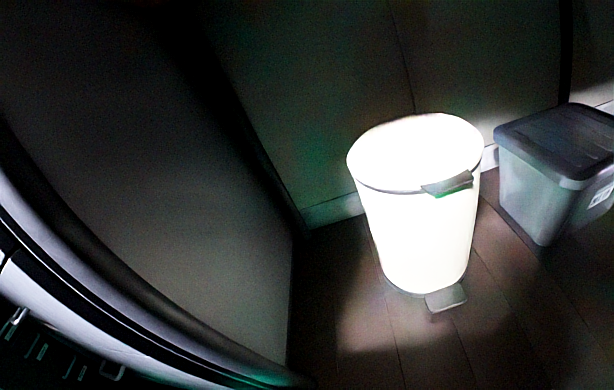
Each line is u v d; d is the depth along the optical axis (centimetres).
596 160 24.6
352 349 44.3
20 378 27.8
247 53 50.3
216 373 26.7
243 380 28.6
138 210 23.4
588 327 21.8
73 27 15.9
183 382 28.5
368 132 42.3
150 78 30.2
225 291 34.2
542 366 23.1
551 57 43.8
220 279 34.2
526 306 32.9
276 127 62.5
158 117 30.8
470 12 41.3
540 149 34.6
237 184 50.7
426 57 50.1
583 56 40.3
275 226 64.3
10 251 9.2
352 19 45.6
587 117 32.8
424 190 27.0
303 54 50.9
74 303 13.1
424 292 45.3
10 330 32.2
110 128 21.5
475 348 32.9
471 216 33.3
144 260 22.0
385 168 31.1
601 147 25.5
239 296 37.2
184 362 21.9
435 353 36.1
